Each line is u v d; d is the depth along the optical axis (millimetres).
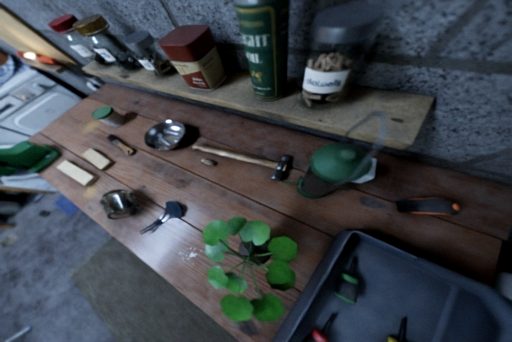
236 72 350
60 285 1242
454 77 208
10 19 594
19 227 1571
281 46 201
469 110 236
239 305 192
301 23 224
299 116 263
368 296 285
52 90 1273
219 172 461
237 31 275
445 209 273
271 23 173
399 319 265
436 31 177
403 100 242
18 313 1202
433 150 335
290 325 250
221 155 466
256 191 416
